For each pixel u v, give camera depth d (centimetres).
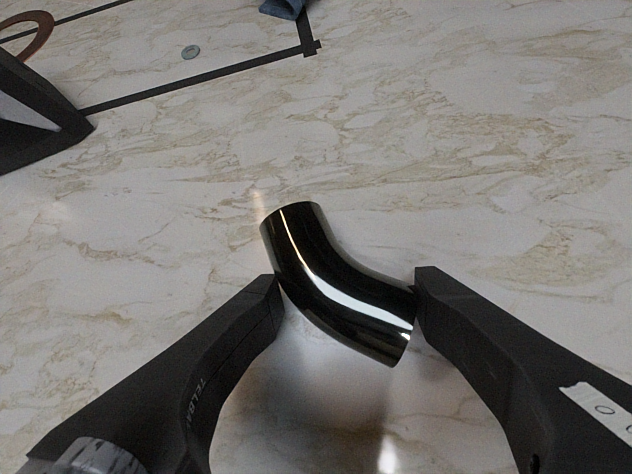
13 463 12.7
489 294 11.8
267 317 10.3
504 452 9.7
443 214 13.6
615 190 12.5
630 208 12.1
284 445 11.0
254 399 11.9
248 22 23.6
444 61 17.6
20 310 16.1
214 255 15.1
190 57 22.8
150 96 22.0
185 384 6.6
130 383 6.9
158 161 18.9
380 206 14.4
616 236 11.8
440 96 16.5
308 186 15.7
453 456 9.9
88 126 21.1
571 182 13.0
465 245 12.8
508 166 13.9
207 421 7.3
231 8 25.0
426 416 10.5
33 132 19.3
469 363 7.6
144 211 17.3
